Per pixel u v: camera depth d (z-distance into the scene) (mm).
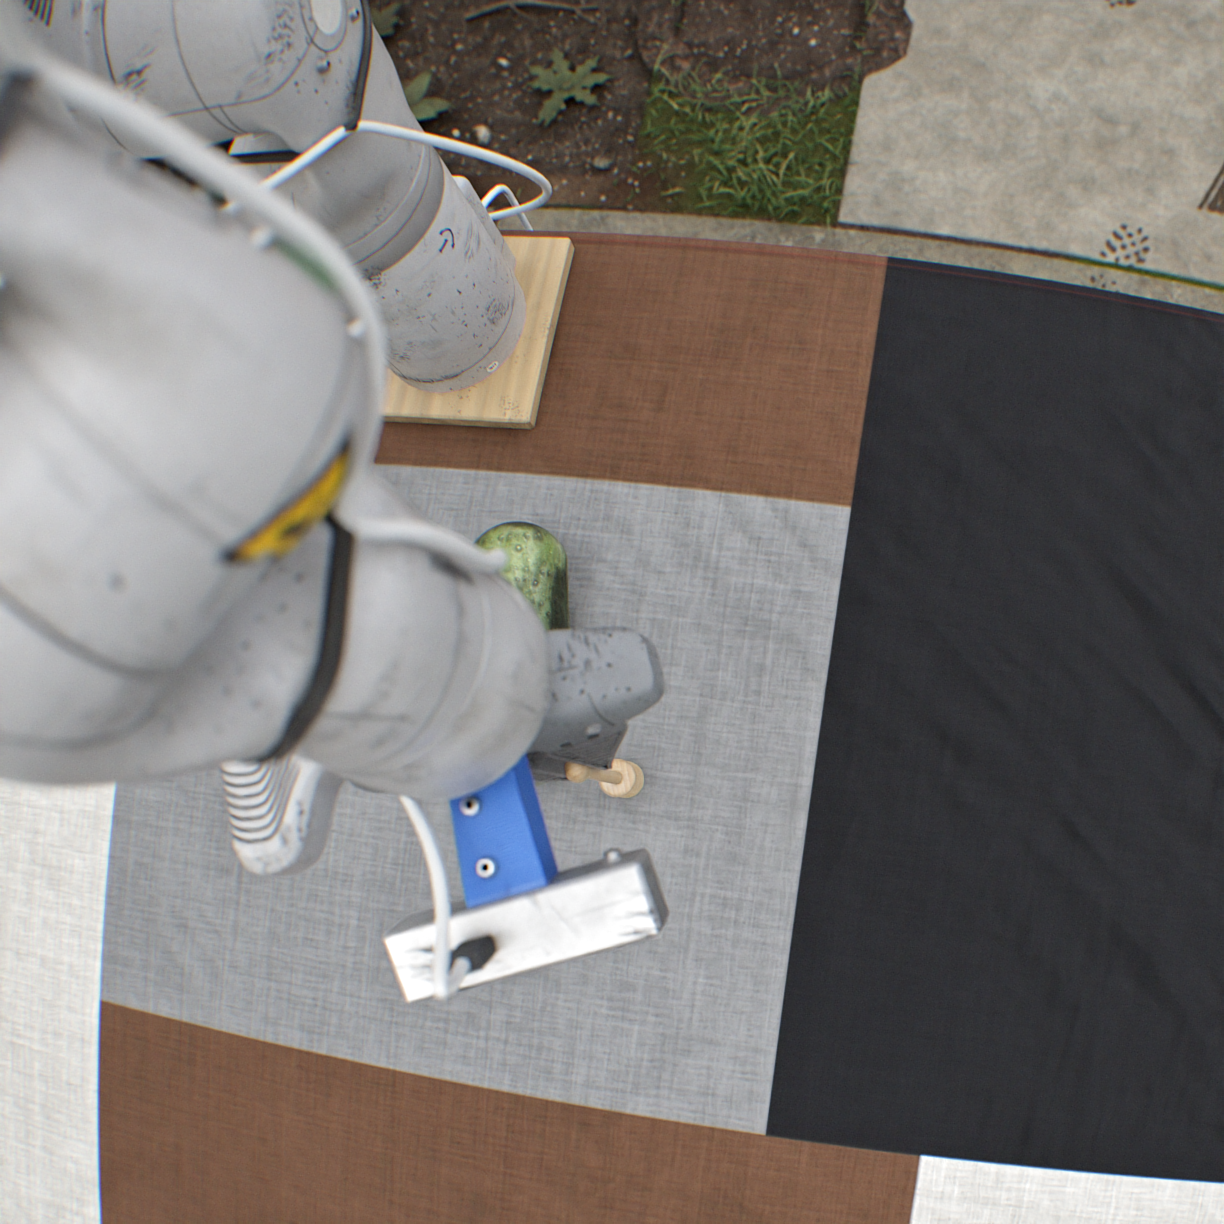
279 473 144
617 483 588
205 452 132
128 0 246
